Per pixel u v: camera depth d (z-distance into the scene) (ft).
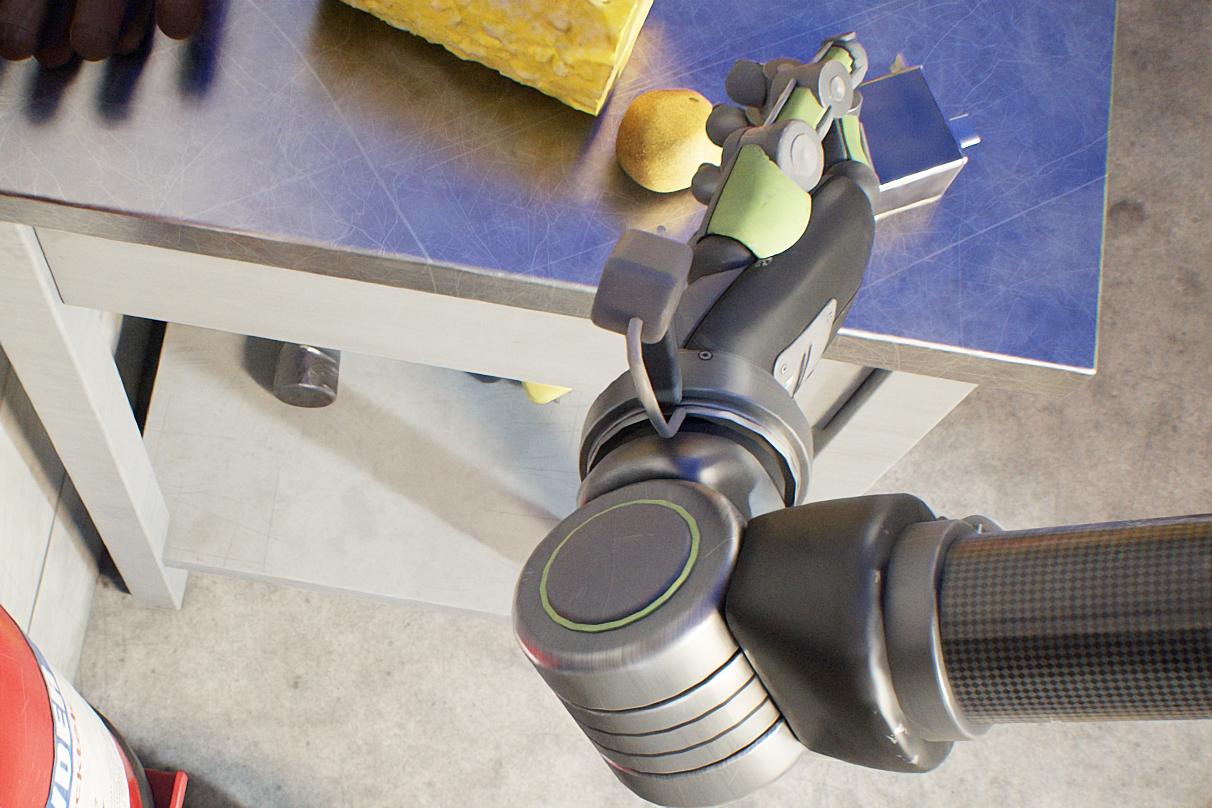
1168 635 1.132
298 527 4.308
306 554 4.290
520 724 4.829
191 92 2.177
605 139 2.185
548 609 1.374
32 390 3.086
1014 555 1.214
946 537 1.253
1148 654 1.142
